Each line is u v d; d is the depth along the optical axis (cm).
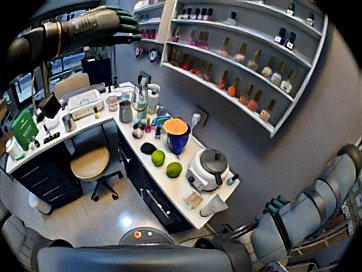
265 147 41.8
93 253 6.4
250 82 35.7
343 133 12.6
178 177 50.5
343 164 6.1
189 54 48.6
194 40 42.6
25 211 42.2
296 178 33.1
